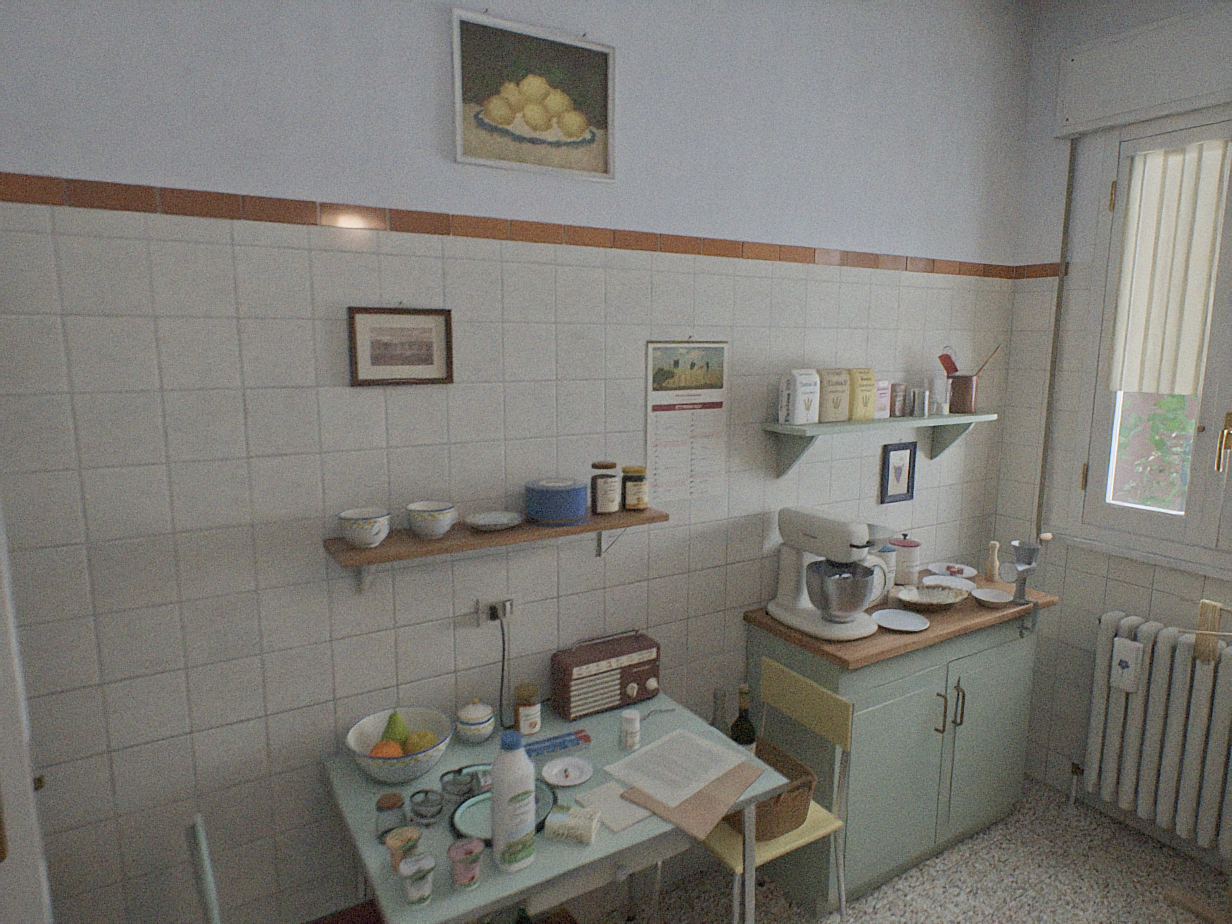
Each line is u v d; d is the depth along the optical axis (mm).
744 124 2228
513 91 1848
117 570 1554
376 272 1742
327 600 1783
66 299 1451
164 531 1589
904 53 2532
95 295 1474
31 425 1449
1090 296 2772
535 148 1897
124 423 1527
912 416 2622
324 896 1876
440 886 1403
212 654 1669
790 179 2348
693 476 2300
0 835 1248
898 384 2579
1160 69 2482
